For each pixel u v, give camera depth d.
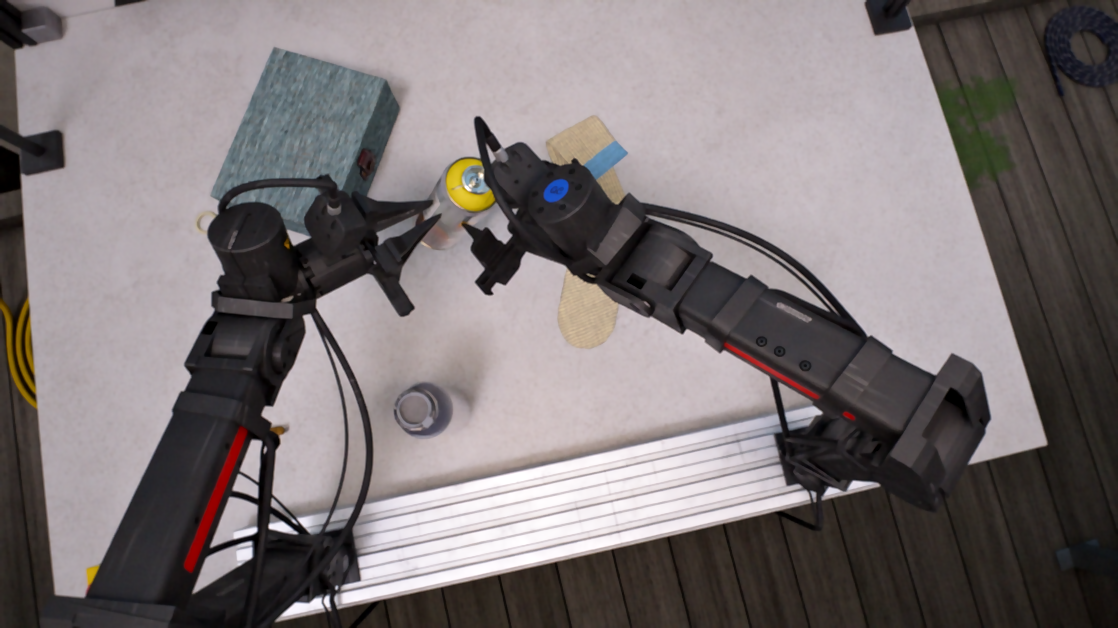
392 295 0.653
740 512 0.848
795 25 1.010
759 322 0.493
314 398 0.903
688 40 1.002
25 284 1.705
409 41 0.994
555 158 0.961
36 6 0.957
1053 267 1.759
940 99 1.835
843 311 0.536
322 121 0.876
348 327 0.920
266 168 0.864
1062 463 1.671
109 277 0.926
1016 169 1.804
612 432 0.902
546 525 0.842
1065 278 1.754
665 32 1.004
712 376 0.917
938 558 1.628
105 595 0.414
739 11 1.012
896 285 0.943
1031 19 1.884
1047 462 1.671
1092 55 1.869
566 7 1.008
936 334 0.932
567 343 0.922
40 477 1.623
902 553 1.628
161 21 0.994
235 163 0.864
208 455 0.482
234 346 0.546
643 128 0.977
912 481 0.446
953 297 0.942
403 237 0.662
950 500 1.652
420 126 0.972
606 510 0.846
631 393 0.912
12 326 1.673
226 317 0.565
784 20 1.011
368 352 0.915
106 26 0.991
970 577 1.621
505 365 0.915
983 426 0.477
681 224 0.953
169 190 0.949
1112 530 1.645
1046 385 1.705
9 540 1.596
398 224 0.946
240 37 0.991
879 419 0.442
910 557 1.627
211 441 0.489
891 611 1.605
